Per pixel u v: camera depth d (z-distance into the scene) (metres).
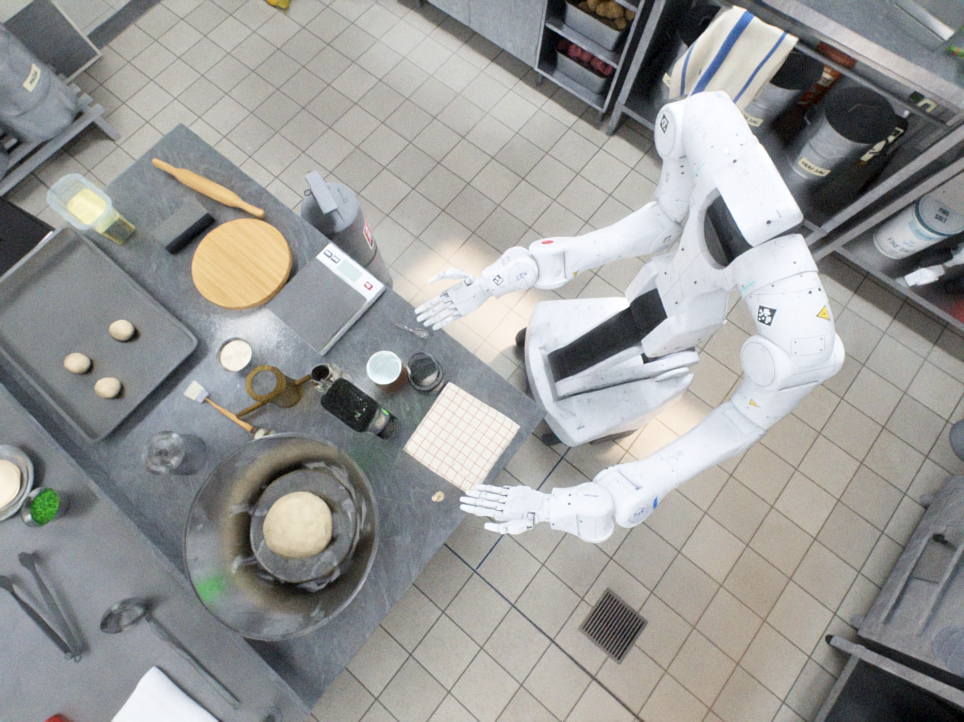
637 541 1.722
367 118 2.227
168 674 0.883
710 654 1.623
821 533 1.717
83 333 1.060
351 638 0.893
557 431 1.551
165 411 1.013
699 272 0.794
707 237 0.751
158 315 1.068
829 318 0.607
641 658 1.624
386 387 0.973
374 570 0.923
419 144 2.184
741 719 1.572
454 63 2.302
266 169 2.164
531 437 1.826
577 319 1.546
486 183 2.124
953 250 1.736
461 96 2.250
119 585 0.925
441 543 0.934
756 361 0.680
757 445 1.803
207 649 0.893
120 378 1.031
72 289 1.089
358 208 1.429
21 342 1.057
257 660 0.842
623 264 2.008
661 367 1.432
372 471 0.973
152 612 0.911
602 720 1.579
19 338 1.060
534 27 1.945
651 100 1.977
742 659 1.618
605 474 0.833
